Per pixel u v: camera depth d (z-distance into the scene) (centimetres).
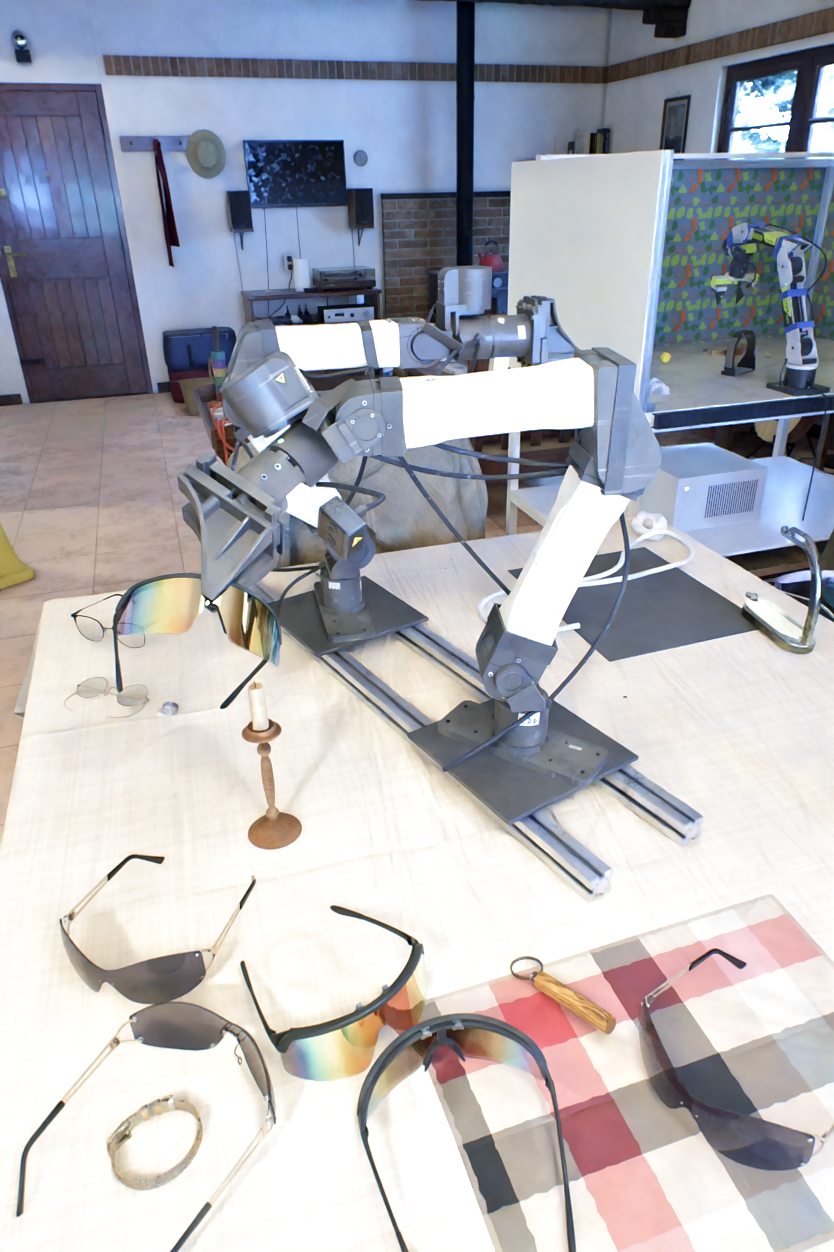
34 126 553.0
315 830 91.3
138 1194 58.4
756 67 507.5
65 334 612.7
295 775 100.0
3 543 329.7
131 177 581.8
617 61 633.5
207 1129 62.4
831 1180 58.3
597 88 653.1
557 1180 58.7
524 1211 56.9
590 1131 61.7
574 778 91.2
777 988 72.3
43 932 79.3
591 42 637.0
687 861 86.2
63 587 330.2
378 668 122.0
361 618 126.6
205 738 107.1
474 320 113.8
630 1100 63.7
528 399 77.2
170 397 634.3
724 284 292.8
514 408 77.5
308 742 105.9
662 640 127.4
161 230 601.8
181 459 486.0
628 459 78.5
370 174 629.0
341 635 121.4
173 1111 63.6
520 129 648.5
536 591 86.7
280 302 648.9
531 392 76.9
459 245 640.3
